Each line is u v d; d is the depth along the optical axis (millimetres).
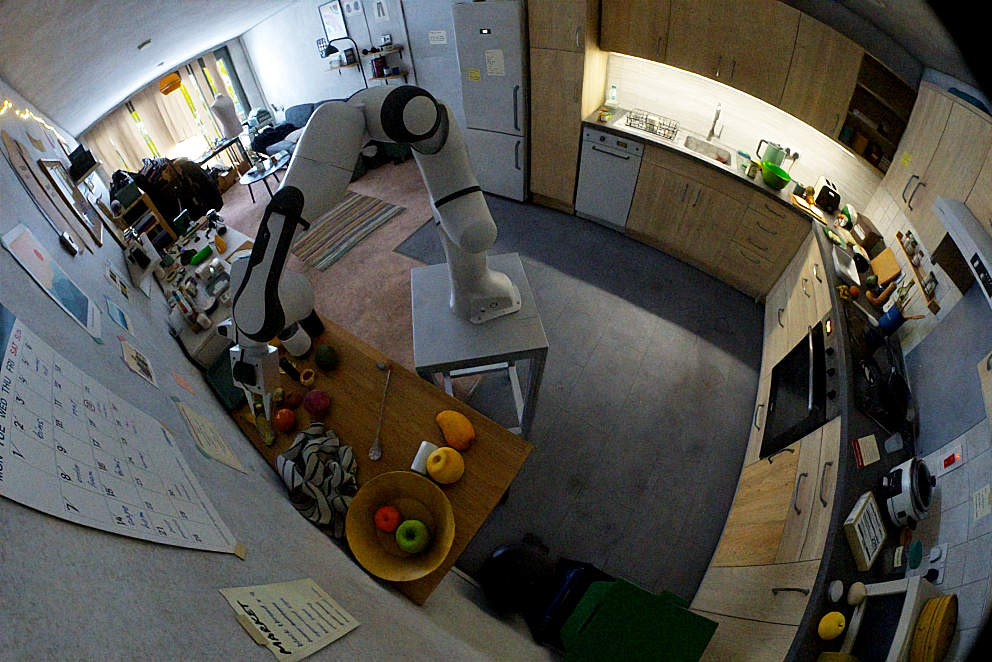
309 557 483
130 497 216
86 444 199
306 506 723
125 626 96
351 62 2845
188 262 1754
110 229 1112
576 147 2055
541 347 939
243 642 184
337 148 429
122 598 114
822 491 639
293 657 212
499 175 2648
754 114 1322
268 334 485
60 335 255
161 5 583
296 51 3041
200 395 792
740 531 1033
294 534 528
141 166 3069
